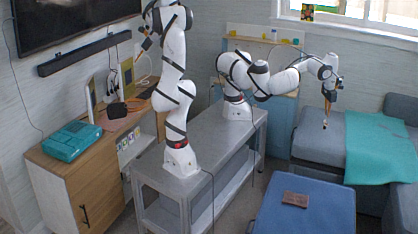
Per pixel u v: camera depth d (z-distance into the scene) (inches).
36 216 63.50
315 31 89.68
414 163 62.13
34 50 55.00
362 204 69.27
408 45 78.43
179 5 58.62
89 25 69.09
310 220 51.36
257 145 98.66
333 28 86.56
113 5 76.07
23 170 59.04
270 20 95.17
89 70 75.86
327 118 82.38
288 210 53.66
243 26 98.47
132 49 92.34
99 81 80.24
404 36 80.74
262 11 95.24
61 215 59.02
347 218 51.03
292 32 92.36
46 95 63.30
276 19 93.09
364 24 87.43
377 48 83.55
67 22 62.29
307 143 72.13
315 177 72.43
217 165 63.75
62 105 68.50
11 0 48.00
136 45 93.61
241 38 95.67
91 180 60.01
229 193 74.63
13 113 55.12
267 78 65.50
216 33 104.60
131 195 76.46
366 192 67.77
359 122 80.15
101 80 80.97
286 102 89.44
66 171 53.47
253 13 96.71
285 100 89.36
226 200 73.05
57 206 58.41
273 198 56.69
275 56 97.41
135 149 79.10
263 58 99.39
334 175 70.12
